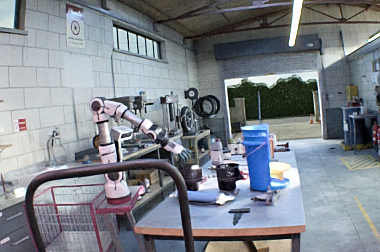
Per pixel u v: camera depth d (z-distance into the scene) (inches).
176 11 250.53
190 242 36.66
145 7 209.02
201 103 369.70
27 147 112.29
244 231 51.70
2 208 69.77
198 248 117.24
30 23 113.60
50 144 126.97
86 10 157.34
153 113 241.19
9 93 103.11
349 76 328.07
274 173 69.43
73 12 144.94
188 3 239.08
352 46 322.32
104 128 72.67
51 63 129.56
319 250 99.16
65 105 139.63
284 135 421.66
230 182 73.89
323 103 337.82
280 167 73.65
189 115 285.38
